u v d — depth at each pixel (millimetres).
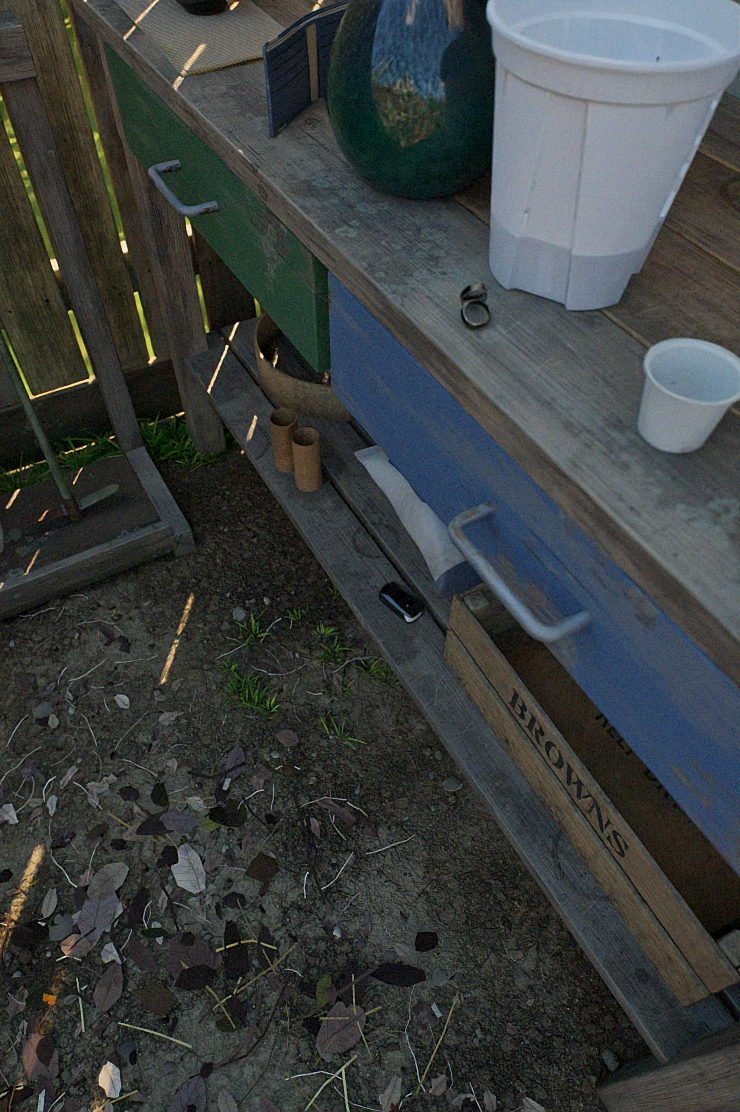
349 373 692
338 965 1028
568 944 1050
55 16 1094
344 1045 964
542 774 859
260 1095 936
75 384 1527
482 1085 948
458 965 1030
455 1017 990
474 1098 935
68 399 1530
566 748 785
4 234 1258
